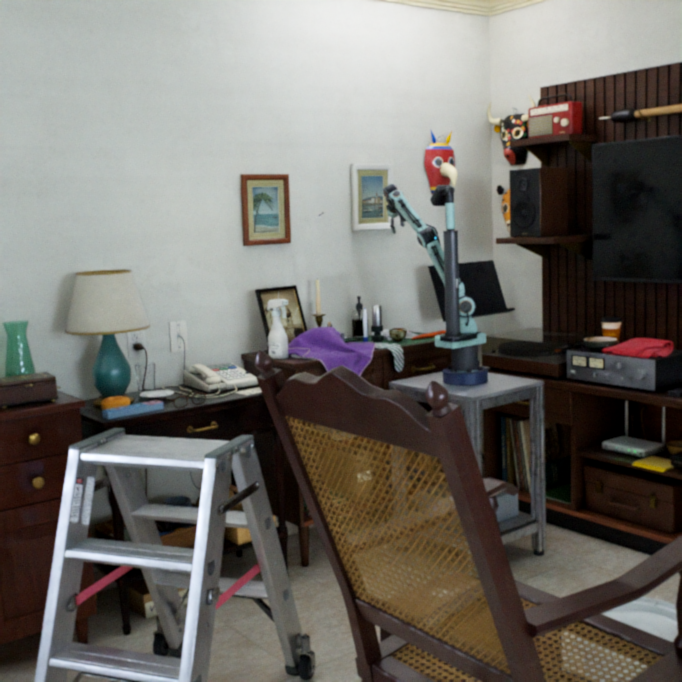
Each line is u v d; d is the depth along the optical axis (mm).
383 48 3837
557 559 3361
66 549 2202
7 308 2963
